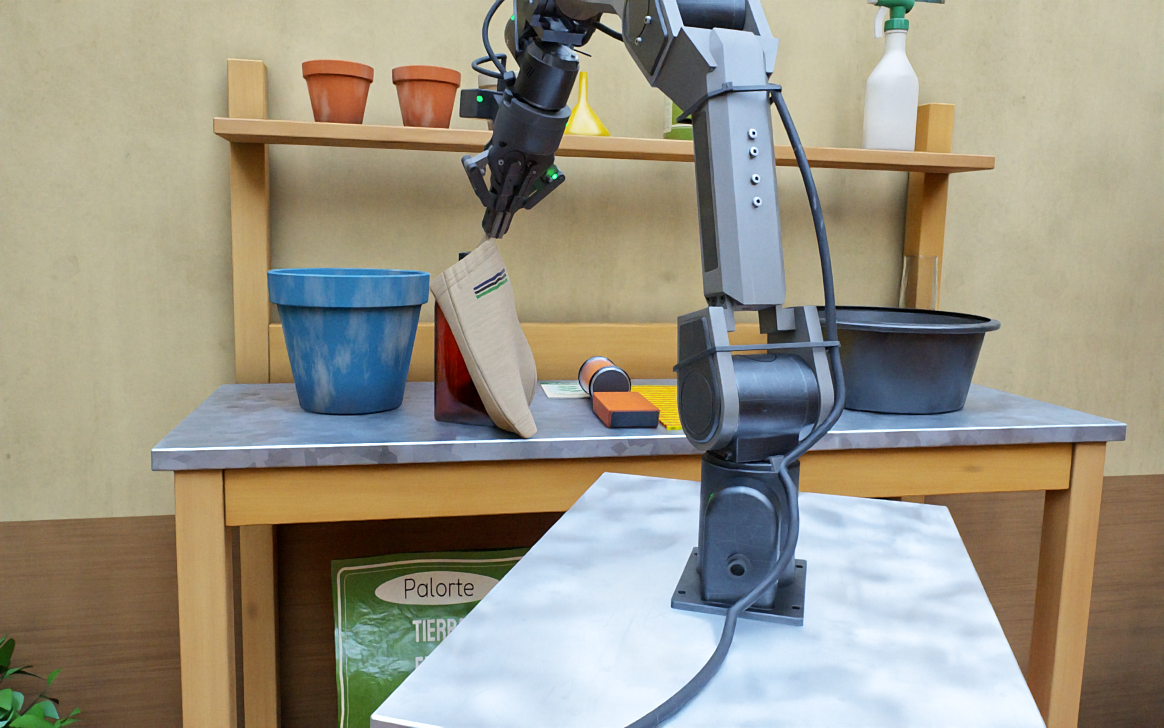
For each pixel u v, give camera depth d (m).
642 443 1.045
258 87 1.280
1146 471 1.776
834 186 1.550
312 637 1.458
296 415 1.112
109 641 1.389
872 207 1.571
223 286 1.356
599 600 0.545
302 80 1.341
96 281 1.317
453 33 1.379
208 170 1.330
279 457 0.957
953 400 1.225
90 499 1.356
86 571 1.368
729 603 0.532
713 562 0.531
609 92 1.443
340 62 1.198
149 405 1.356
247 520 0.974
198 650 0.976
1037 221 1.646
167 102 1.306
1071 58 1.616
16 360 1.308
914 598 0.560
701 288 1.522
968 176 1.603
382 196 1.389
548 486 1.043
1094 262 1.684
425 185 1.401
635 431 1.068
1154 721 1.866
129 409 1.351
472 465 1.020
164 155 1.314
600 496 0.762
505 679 0.446
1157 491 1.787
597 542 0.648
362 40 1.352
